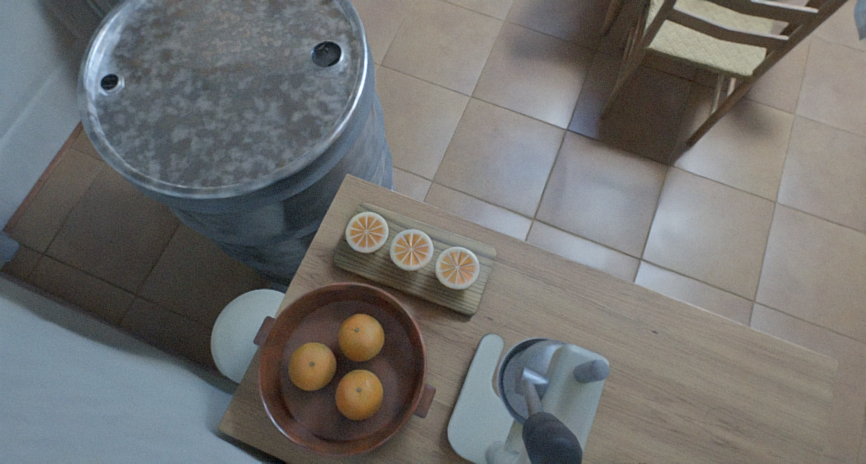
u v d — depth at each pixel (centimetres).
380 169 152.9
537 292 93.5
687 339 90.5
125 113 113.7
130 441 65.6
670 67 214.0
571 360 50.4
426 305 93.1
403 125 207.0
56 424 60.2
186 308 184.5
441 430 86.3
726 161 199.9
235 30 120.5
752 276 185.2
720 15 167.3
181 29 120.8
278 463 87.9
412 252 90.8
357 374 82.9
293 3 122.7
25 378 73.0
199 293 186.2
